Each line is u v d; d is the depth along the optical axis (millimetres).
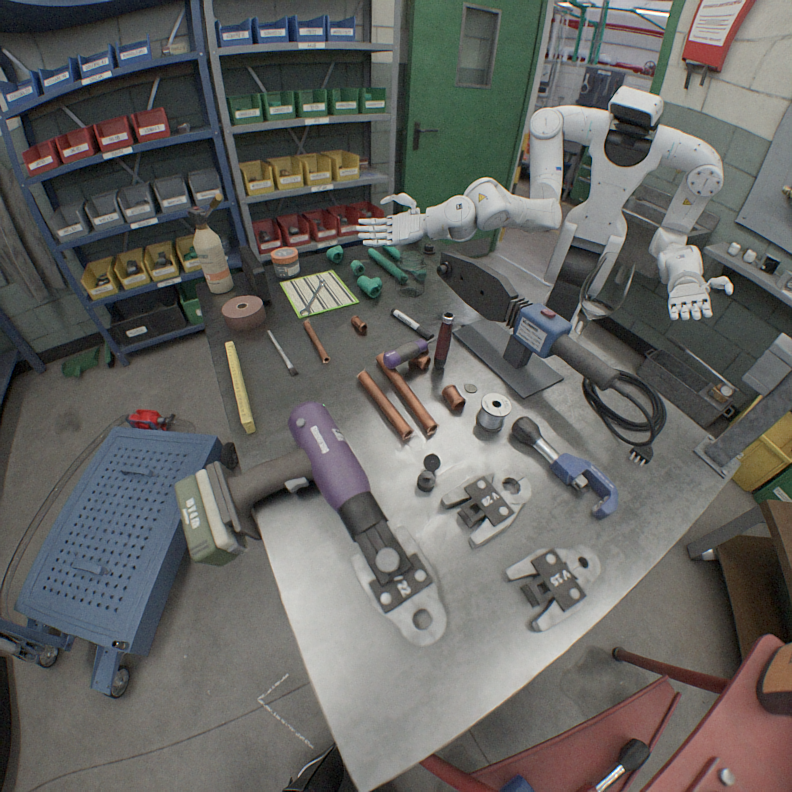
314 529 450
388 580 369
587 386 627
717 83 1073
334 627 370
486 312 693
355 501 418
